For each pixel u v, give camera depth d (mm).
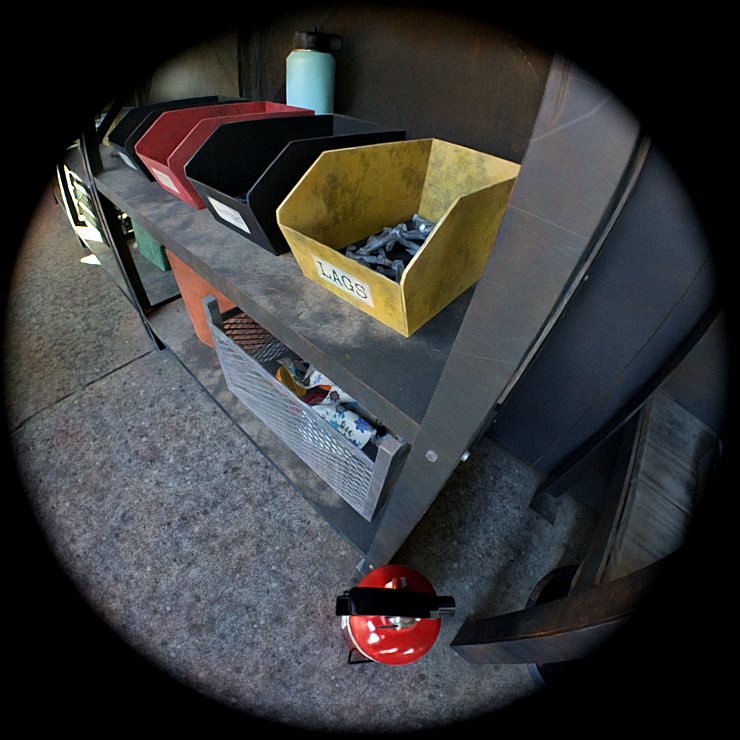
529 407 706
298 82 513
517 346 150
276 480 721
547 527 701
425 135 558
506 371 161
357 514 573
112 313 1049
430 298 300
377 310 305
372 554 488
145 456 718
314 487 600
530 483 777
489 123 478
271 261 380
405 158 391
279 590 570
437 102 512
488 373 170
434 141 414
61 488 628
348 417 614
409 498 304
